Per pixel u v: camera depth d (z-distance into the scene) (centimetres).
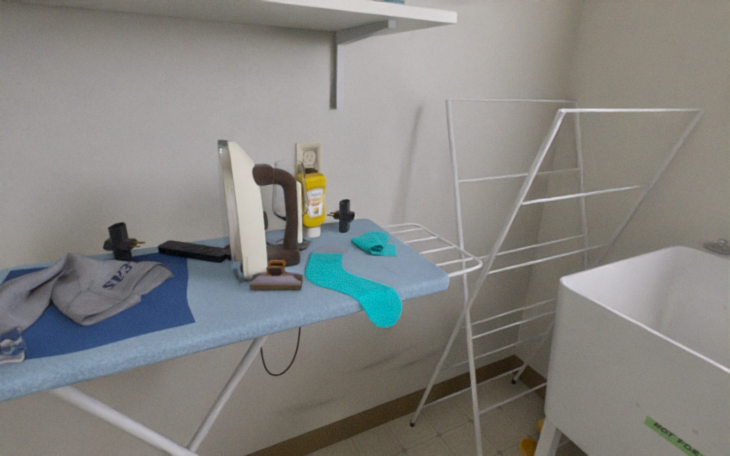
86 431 98.3
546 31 124.0
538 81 129.2
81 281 65.4
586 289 85.3
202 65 84.2
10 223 77.9
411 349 142.8
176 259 78.4
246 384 115.3
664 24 108.1
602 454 76.8
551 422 87.6
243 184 67.8
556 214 146.4
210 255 77.2
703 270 96.8
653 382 65.2
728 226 101.0
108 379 96.6
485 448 140.1
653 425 66.4
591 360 75.2
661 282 100.2
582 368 77.3
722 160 100.4
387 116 108.2
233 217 67.2
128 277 69.0
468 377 163.6
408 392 149.8
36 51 71.6
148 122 83.1
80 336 54.8
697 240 104.0
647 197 117.4
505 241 147.3
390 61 103.4
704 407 58.9
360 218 114.8
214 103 87.6
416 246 128.1
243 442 121.7
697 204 106.4
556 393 84.5
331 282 71.4
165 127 84.8
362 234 94.3
